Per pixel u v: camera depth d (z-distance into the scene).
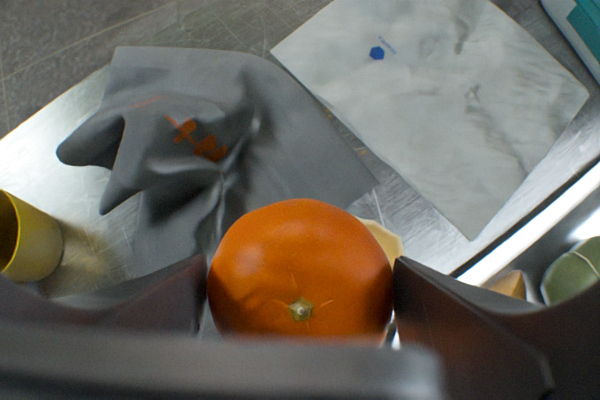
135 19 1.442
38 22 1.457
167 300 0.106
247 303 0.127
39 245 0.392
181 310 0.117
